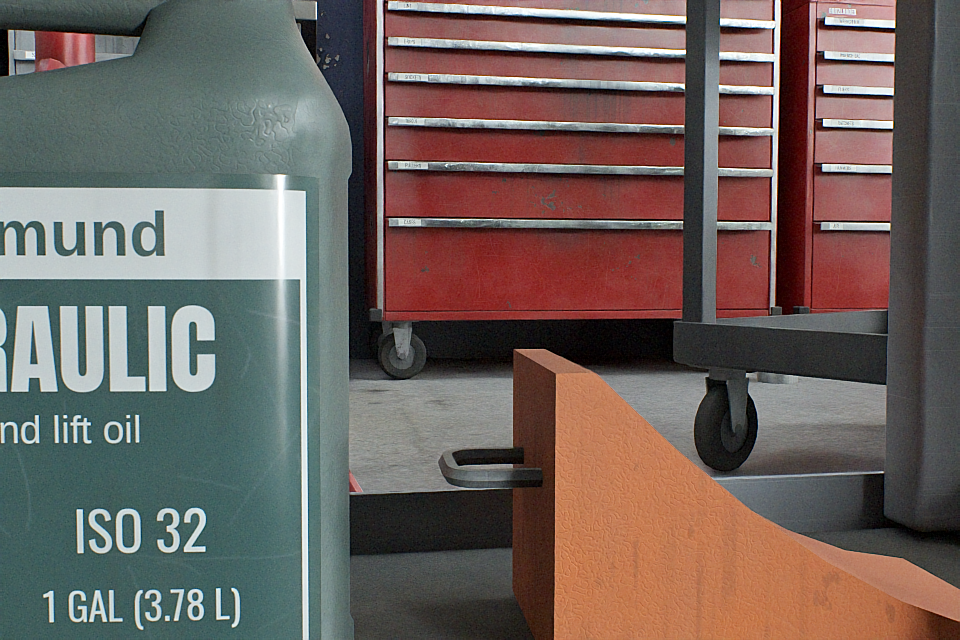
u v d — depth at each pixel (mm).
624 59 2413
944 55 527
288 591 290
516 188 2379
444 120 2309
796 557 361
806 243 2526
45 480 281
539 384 379
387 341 2383
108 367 280
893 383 560
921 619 369
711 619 358
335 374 314
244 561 286
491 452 415
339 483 326
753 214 2496
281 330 286
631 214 2436
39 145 276
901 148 551
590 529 351
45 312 279
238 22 302
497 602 445
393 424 1736
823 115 2517
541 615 376
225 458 284
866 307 2567
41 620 283
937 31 525
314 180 291
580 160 2405
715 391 1330
